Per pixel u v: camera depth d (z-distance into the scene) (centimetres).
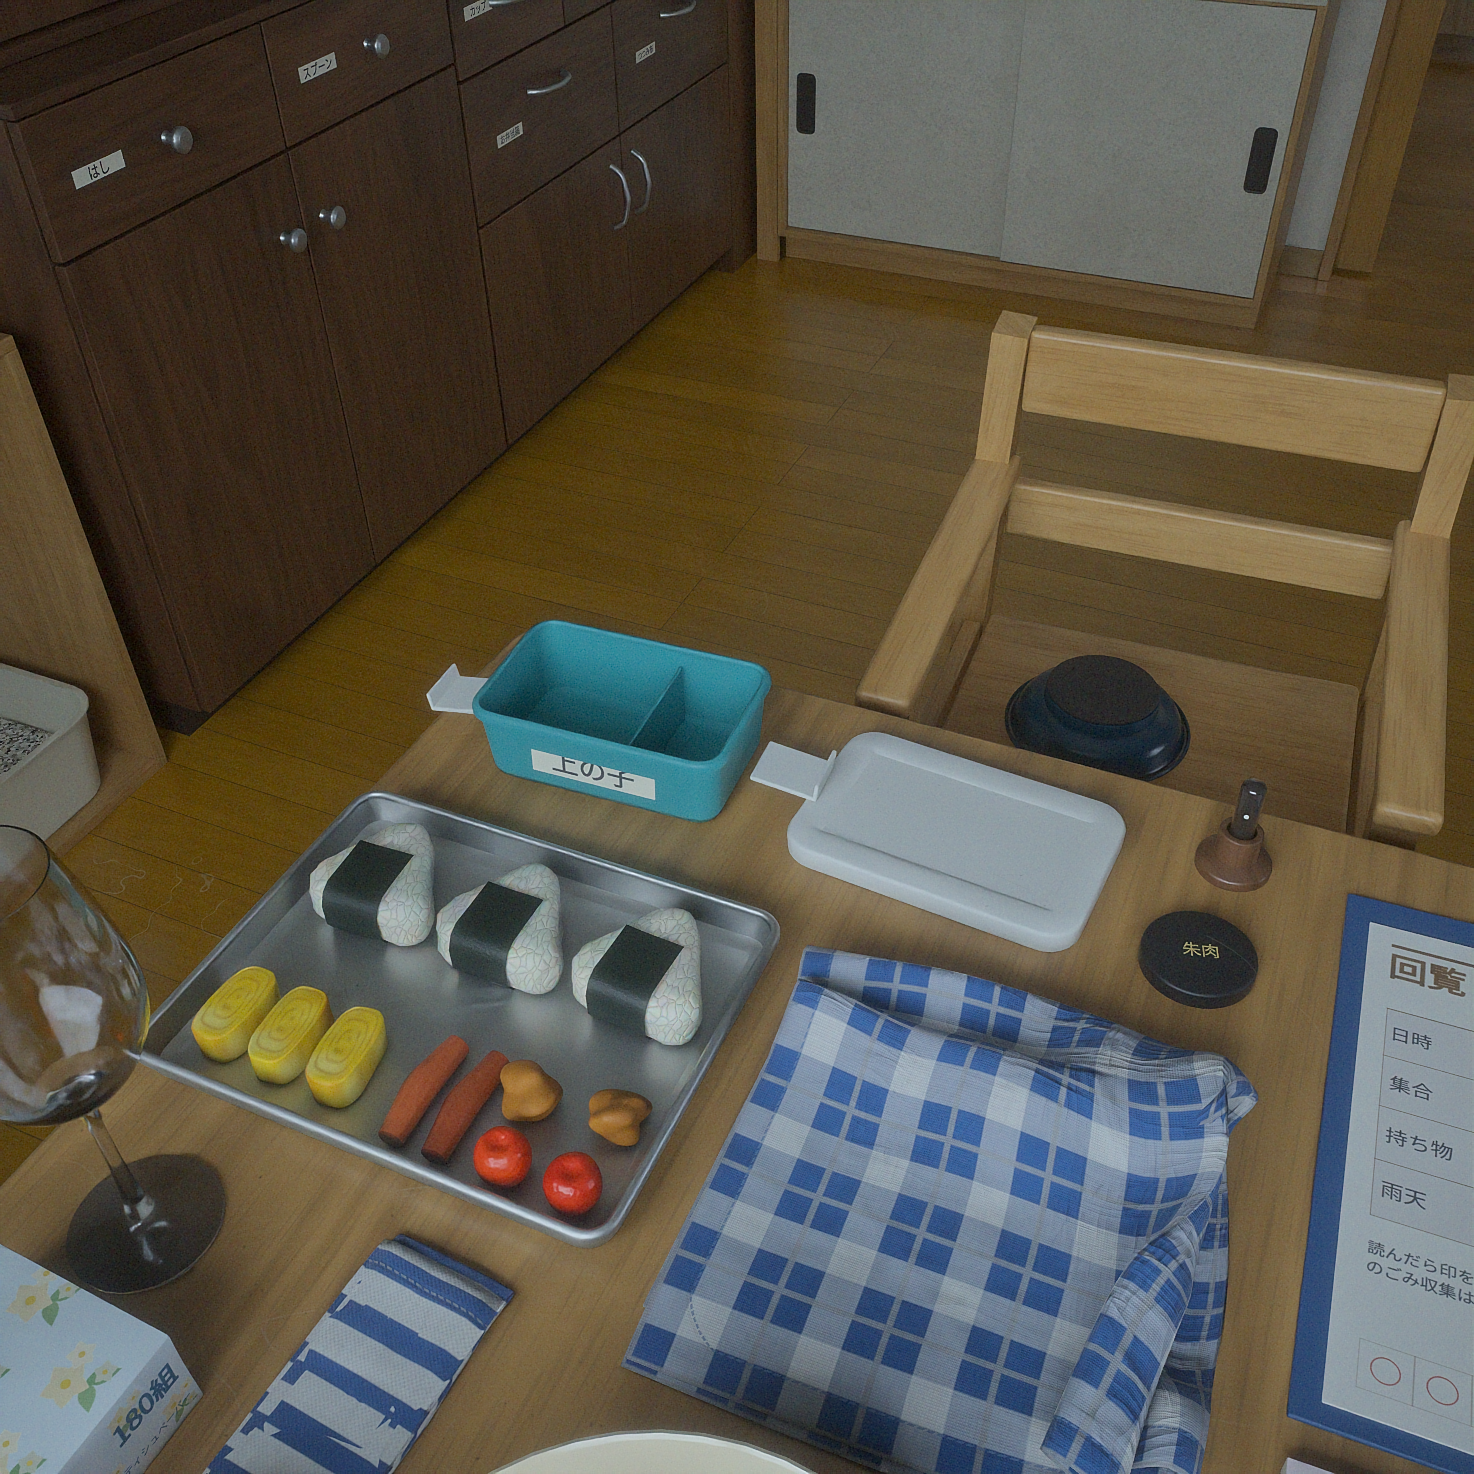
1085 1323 61.1
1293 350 285.5
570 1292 63.7
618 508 245.8
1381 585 116.1
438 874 82.7
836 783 86.1
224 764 197.6
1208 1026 74.0
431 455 229.1
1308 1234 64.8
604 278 266.1
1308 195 302.3
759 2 290.5
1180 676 124.7
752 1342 60.7
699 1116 70.5
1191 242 284.1
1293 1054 72.6
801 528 239.9
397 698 207.8
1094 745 114.3
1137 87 271.1
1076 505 121.6
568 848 81.3
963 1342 60.5
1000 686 124.1
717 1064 72.8
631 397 276.0
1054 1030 70.9
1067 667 119.4
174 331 172.8
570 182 246.7
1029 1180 65.5
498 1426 59.3
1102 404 114.3
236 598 195.1
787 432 264.5
